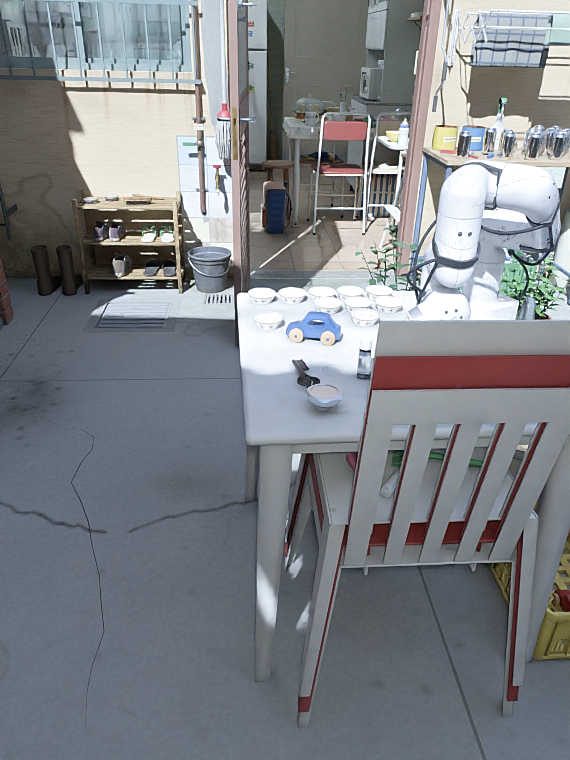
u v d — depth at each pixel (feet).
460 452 3.135
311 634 3.883
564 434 3.096
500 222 4.108
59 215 11.574
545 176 3.418
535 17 9.908
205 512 6.218
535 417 3.002
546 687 4.598
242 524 6.077
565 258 12.152
